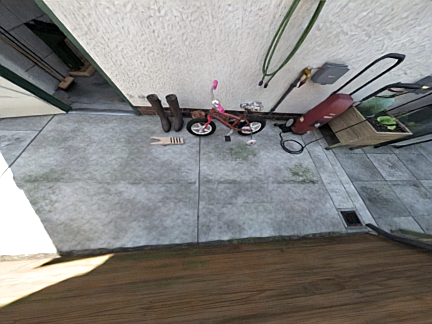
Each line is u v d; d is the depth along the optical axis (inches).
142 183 36.23
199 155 42.97
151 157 40.66
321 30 24.16
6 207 30.20
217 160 42.54
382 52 28.44
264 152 46.23
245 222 33.76
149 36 24.40
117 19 21.89
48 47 49.17
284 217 35.41
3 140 38.54
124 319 13.19
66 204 31.74
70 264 23.72
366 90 39.64
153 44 25.75
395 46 27.28
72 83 52.93
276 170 42.87
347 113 42.22
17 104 38.08
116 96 53.29
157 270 21.25
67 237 28.52
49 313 14.01
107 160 38.67
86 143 40.87
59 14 21.09
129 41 25.13
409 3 20.86
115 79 33.51
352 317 12.77
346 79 35.37
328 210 37.68
